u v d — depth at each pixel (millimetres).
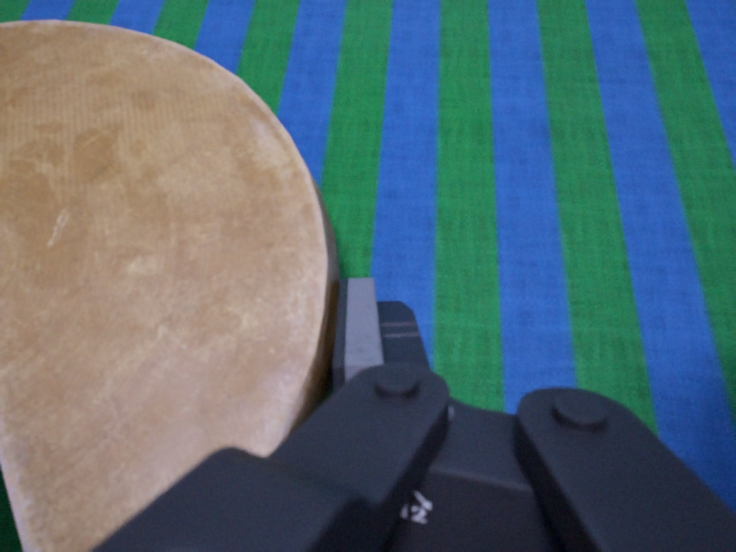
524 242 119
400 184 128
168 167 97
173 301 85
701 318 109
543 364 106
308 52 150
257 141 100
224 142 100
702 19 150
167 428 76
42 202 93
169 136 100
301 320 84
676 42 146
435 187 127
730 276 113
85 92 106
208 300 85
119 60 110
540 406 51
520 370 106
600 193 124
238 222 92
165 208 93
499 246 119
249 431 76
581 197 124
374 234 121
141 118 102
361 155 132
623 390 103
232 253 89
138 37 114
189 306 85
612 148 130
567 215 122
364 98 141
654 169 127
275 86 144
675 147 130
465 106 138
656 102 136
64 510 71
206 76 108
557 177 127
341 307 80
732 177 125
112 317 83
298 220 93
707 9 152
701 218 120
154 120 102
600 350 107
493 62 145
